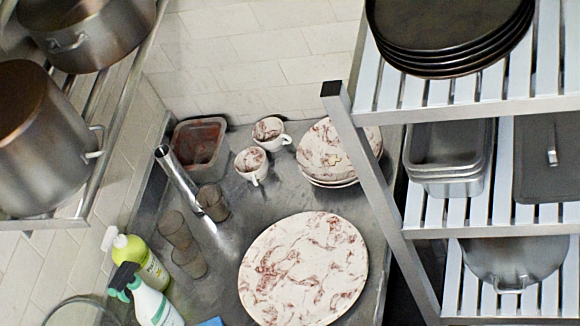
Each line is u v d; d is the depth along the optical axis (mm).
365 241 2283
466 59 1736
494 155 2344
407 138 2068
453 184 2051
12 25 2094
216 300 2332
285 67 2470
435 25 1783
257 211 2465
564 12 2135
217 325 2247
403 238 2127
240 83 2558
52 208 1829
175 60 2535
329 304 2178
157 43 2494
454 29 1758
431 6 1819
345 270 2223
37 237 2130
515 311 2330
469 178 2002
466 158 2103
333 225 2311
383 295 2196
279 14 2318
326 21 2306
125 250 2293
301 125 2602
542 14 1804
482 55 1767
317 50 2394
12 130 1698
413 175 2029
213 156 2505
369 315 2151
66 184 1814
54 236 2189
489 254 2279
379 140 2384
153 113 2643
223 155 2582
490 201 2264
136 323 2376
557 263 2352
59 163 1784
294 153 2546
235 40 2425
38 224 1837
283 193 2472
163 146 2382
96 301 2329
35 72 1783
